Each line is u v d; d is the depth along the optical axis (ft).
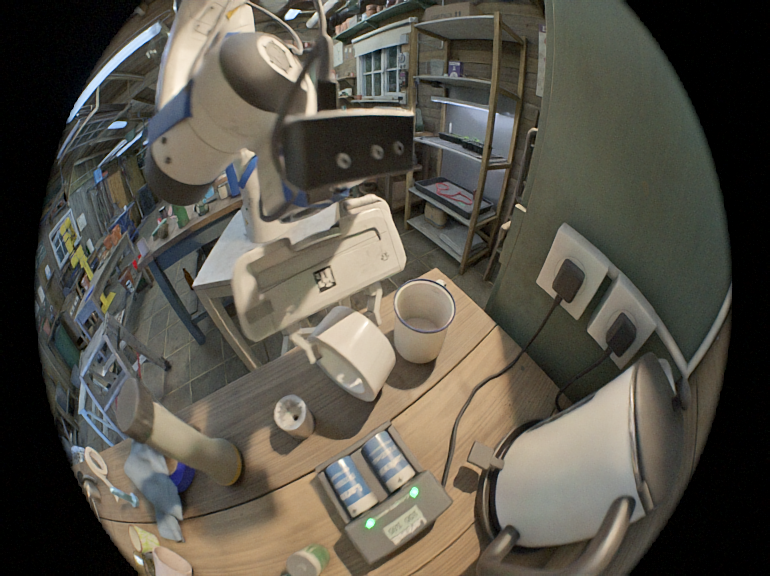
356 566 0.447
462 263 5.694
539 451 0.455
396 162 0.354
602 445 0.227
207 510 0.464
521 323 1.156
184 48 0.243
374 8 4.506
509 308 1.208
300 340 0.702
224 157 0.441
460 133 5.490
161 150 0.306
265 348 4.351
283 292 0.646
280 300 0.641
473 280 5.772
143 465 0.366
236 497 0.563
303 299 0.679
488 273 5.607
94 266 4.171
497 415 0.858
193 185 0.452
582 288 0.654
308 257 0.692
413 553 0.488
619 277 0.499
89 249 3.422
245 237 1.868
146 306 4.932
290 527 0.532
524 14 1.882
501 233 1.074
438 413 0.893
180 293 5.423
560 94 0.482
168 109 0.251
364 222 0.779
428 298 1.129
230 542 0.397
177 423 0.405
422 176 7.399
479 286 5.619
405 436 0.830
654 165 0.229
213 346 4.247
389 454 0.663
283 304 0.646
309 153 0.263
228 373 3.847
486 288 5.570
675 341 0.250
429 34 3.599
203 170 0.428
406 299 1.117
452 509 0.604
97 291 1.995
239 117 0.346
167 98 0.296
